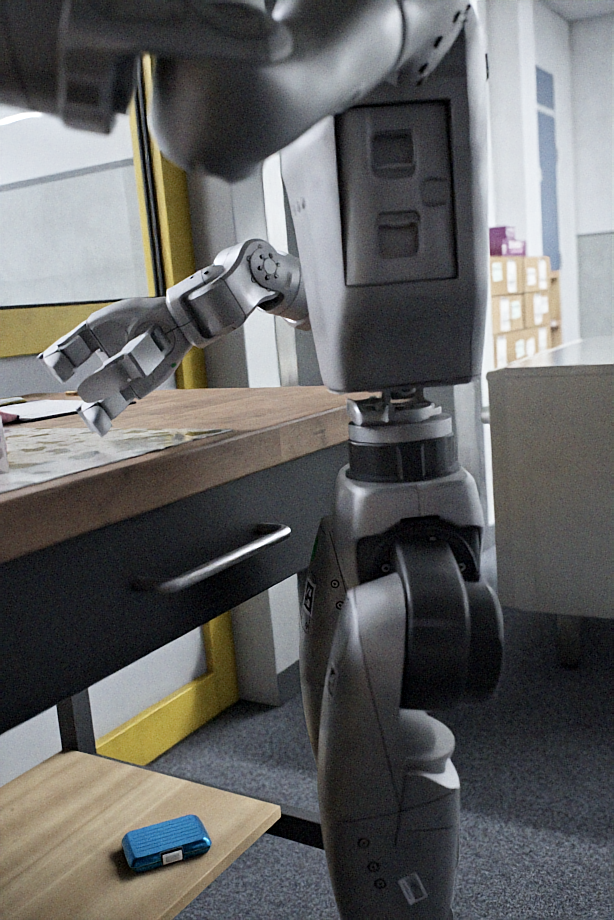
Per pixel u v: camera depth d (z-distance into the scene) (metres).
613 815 1.552
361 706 0.614
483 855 1.473
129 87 0.405
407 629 0.616
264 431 0.835
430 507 0.693
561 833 1.514
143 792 1.336
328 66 0.439
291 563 0.951
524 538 2.077
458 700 0.624
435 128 0.620
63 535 0.630
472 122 0.617
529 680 2.107
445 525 0.702
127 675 1.843
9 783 1.395
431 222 0.629
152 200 1.886
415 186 0.624
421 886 0.647
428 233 0.630
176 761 1.866
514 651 2.281
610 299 7.150
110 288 2.109
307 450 0.899
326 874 1.458
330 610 0.844
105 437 0.848
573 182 7.109
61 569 0.681
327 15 0.452
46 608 0.670
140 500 0.695
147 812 1.281
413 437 0.708
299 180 0.659
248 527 0.885
